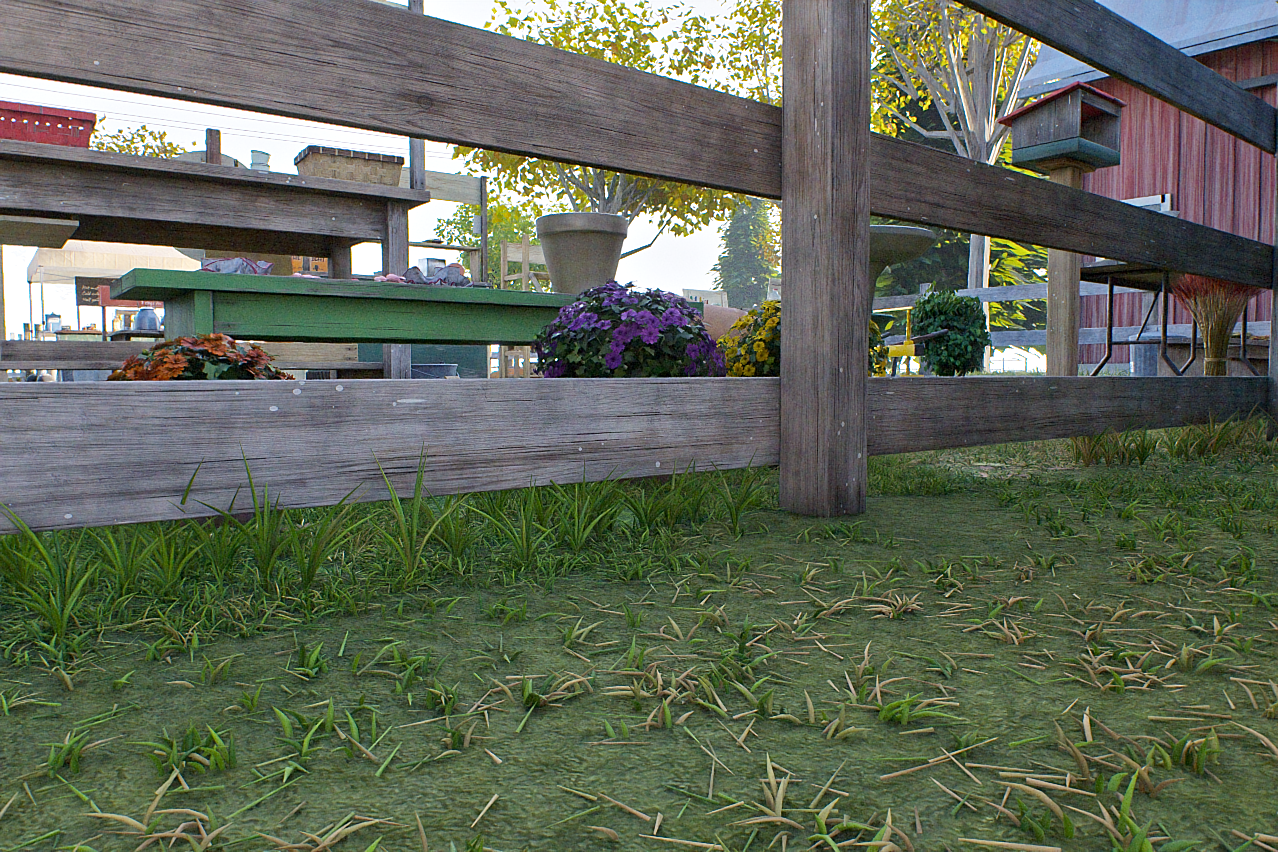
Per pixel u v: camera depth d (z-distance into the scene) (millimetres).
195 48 865
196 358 1251
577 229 2253
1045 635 726
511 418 1110
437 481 1053
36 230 2419
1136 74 2134
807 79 1327
